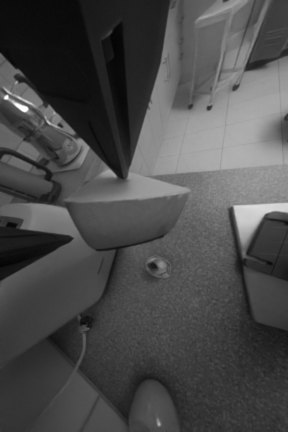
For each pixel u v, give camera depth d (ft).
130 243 0.220
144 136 3.033
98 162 1.574
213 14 2.831
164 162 4.662
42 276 0.404
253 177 0.687
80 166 1.570
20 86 2.048
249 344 0.478
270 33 3.620
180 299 0.623
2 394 0.556
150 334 0.623
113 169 0.217
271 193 0.625
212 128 4.303
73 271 0.517
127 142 0.165
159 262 0.636
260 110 3.787
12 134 2.061
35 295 0.391
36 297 0.394
